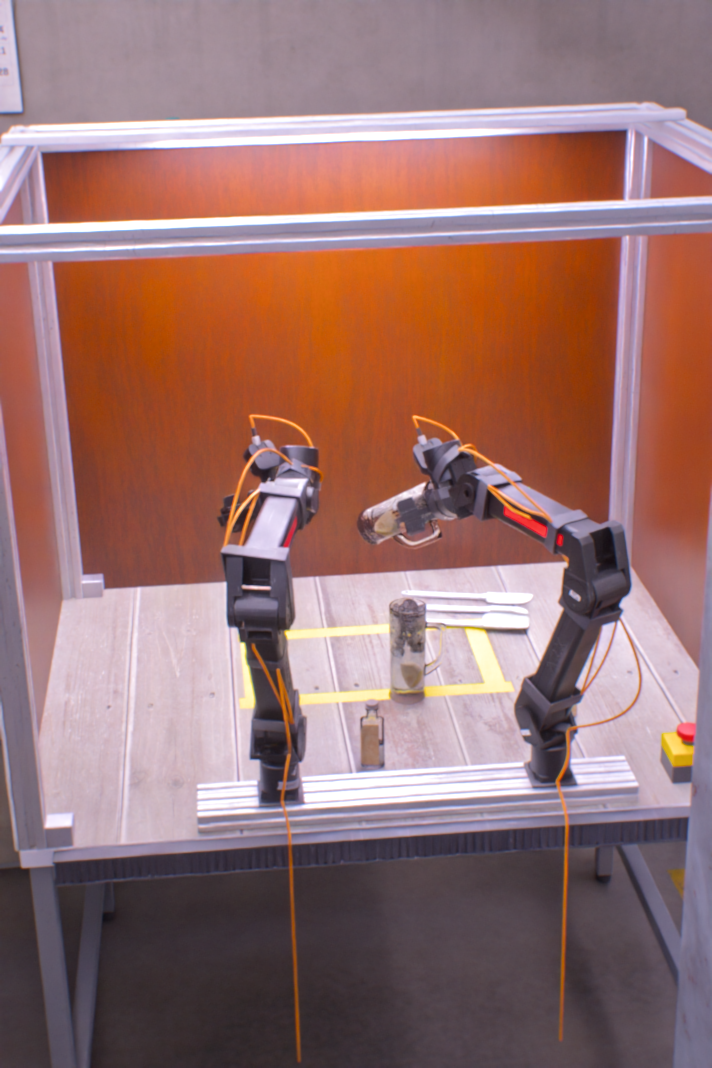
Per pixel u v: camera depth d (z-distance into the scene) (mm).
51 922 2426
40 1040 3122
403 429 3143
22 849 2360
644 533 3144
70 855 2352
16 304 2706
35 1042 3118
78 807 2466
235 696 2785
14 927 3457
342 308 3037
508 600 3105
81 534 3166
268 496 2364
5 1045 3112
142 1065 3049
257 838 2380
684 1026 1866
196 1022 3157
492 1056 3048
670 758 2486
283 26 3528
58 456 3067
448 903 3496
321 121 2861
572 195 2995
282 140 2867
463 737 2635
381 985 3247
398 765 2558
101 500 3142
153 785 2520
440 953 3337
